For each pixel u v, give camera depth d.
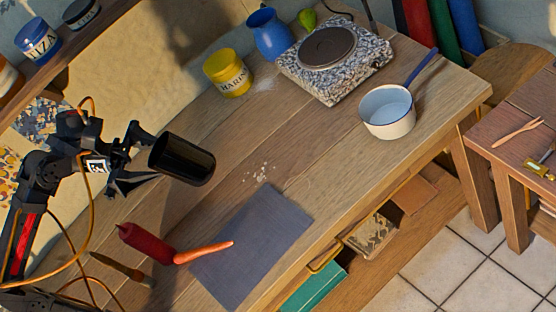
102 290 1.028
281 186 1.128
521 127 1.250
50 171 0.594
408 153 1.154
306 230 1.082
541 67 1.595
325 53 1.178
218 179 1.142
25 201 0.567
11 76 0.667
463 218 2.091
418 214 1.872
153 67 1.076
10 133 0.809
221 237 1.076
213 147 1.182
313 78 1.160
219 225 1.091
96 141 0.629
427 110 1.201
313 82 1.155
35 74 0.689
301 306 1.663
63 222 1.081
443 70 1.252
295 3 1.328
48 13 0.734
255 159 1.161
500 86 1.566
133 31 0.959
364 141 1.170
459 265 2.012
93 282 1.036
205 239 1.078
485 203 1.829
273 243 1.068
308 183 1.129
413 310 1.942
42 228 1.024
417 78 1.243
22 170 0.574
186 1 1.032
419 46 1.289
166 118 1.213
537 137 1.238
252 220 1.092
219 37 1.194
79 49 0.747
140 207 1.118
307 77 1.163
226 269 1.045
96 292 1.026
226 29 1.195
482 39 1.902
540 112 1.267
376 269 1.790
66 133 0.618
